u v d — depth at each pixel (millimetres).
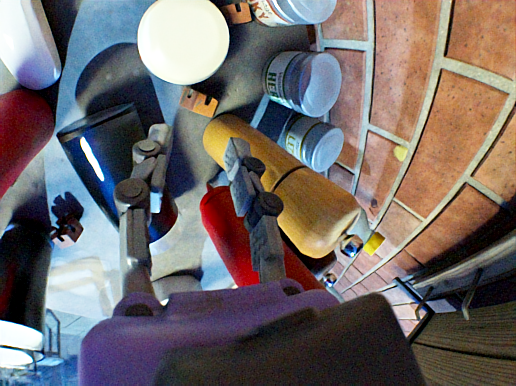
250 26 148
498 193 96
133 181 56
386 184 256
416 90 135
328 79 158
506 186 86
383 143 219
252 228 81
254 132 153
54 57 69
